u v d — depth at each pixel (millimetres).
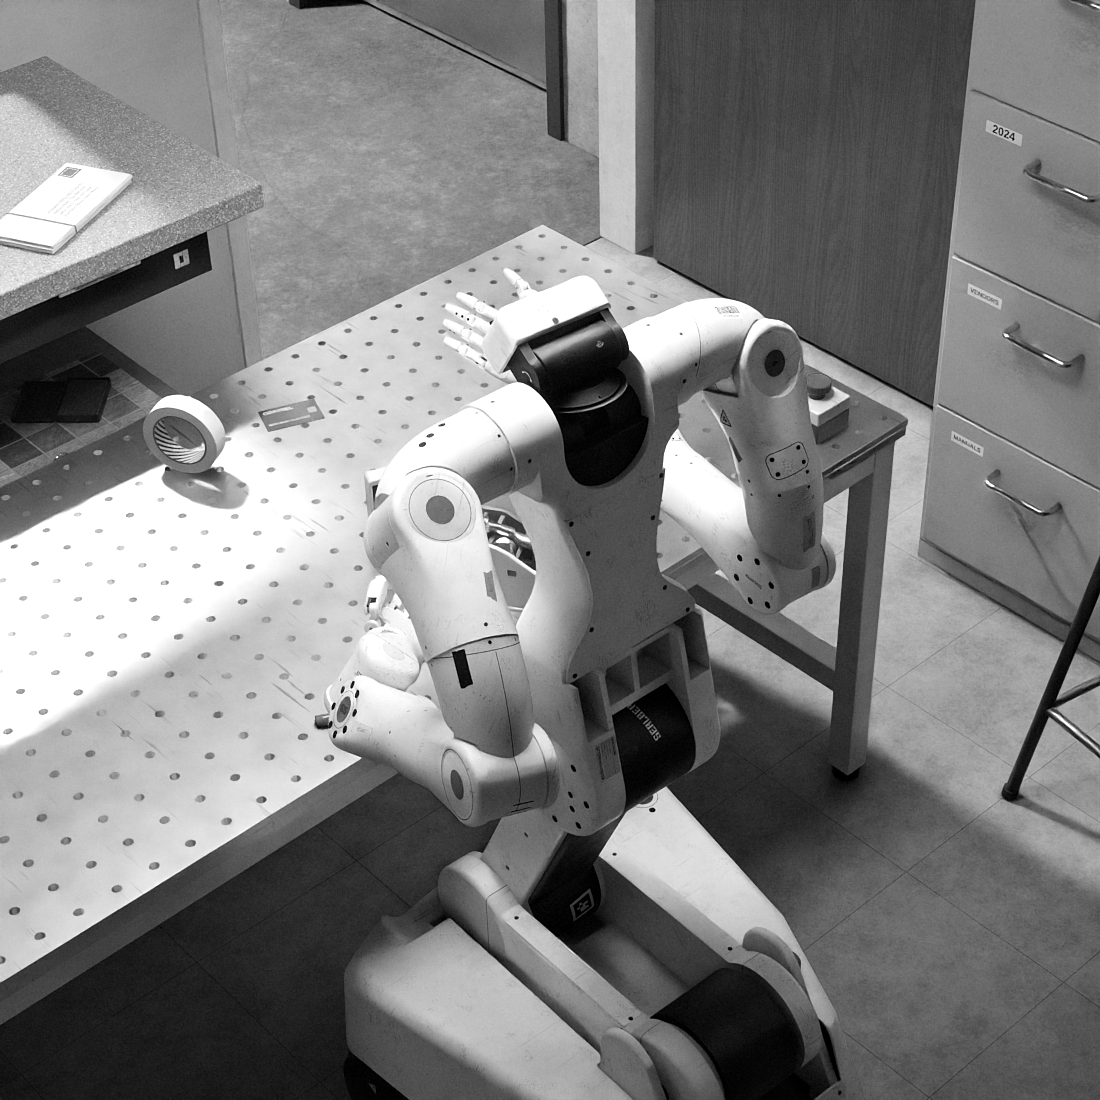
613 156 4797
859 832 3488
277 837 2594
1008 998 3219
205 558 2925
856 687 3440
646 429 2328
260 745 2639
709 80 4461
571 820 2505
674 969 2827
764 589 2504
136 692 2724
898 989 3236
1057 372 3543
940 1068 3122
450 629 2094
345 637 2794
